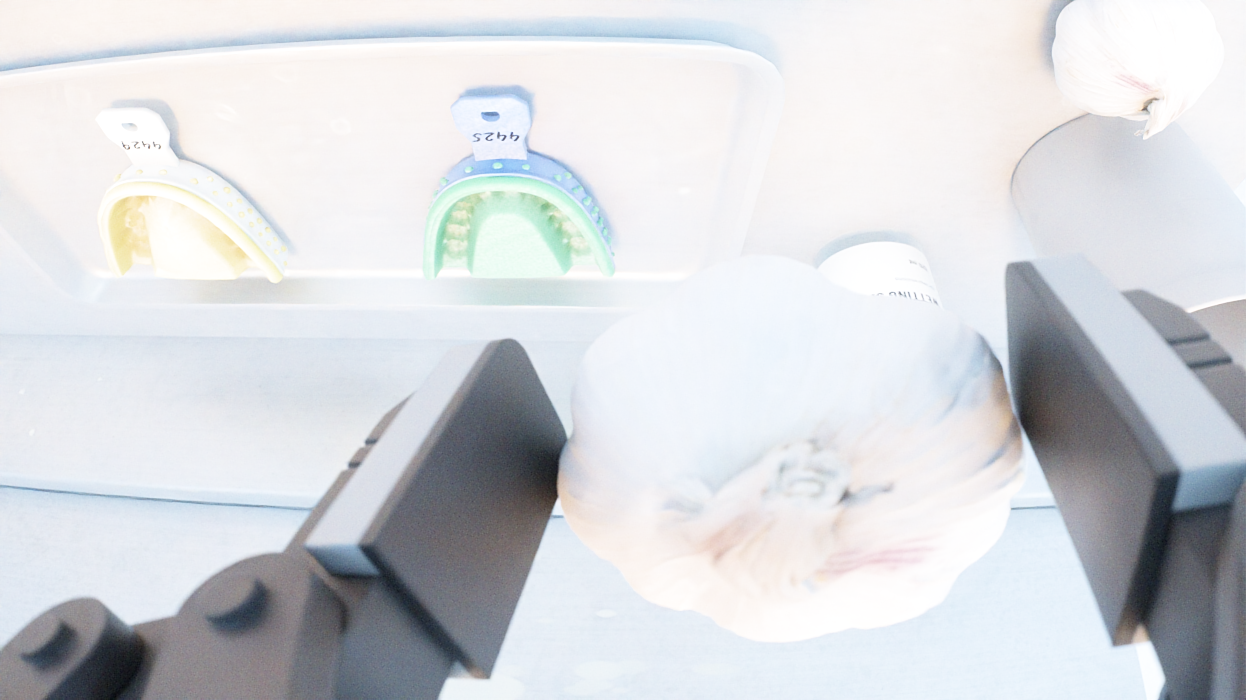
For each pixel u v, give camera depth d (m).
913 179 0.270
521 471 0.079
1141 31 0.167
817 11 0.204
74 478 0.320
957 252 0.312
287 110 0.233
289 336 0.375
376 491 0.059
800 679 0.304
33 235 0.273
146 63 0.191
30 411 0.340
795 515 0.053
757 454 0.063
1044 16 0.199
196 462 0.330
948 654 0.311
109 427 0.338
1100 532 0.050
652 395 0.069
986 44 0.211
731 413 0.065
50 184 0.257
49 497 0.334
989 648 0.312
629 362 0.072
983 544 0.072
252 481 0.327
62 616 0.051
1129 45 0.170
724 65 0.221
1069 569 0.335
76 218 0.278
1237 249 0.184
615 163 0.262
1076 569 0.335
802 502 0.053
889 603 0.067
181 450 0.334
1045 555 0.340
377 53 0.195
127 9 0.191
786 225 0.297
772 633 0.071
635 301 0.320
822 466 0.053
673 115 0.241
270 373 0.362
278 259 0.288
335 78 0.222
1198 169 0.207
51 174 0.252
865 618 0.071
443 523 0.062
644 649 0.311
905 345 0.066
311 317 0.358
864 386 0.064
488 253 0.275
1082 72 0.185
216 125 0.237
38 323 0.359
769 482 0.056
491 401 0.075
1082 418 0.052
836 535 0.062
